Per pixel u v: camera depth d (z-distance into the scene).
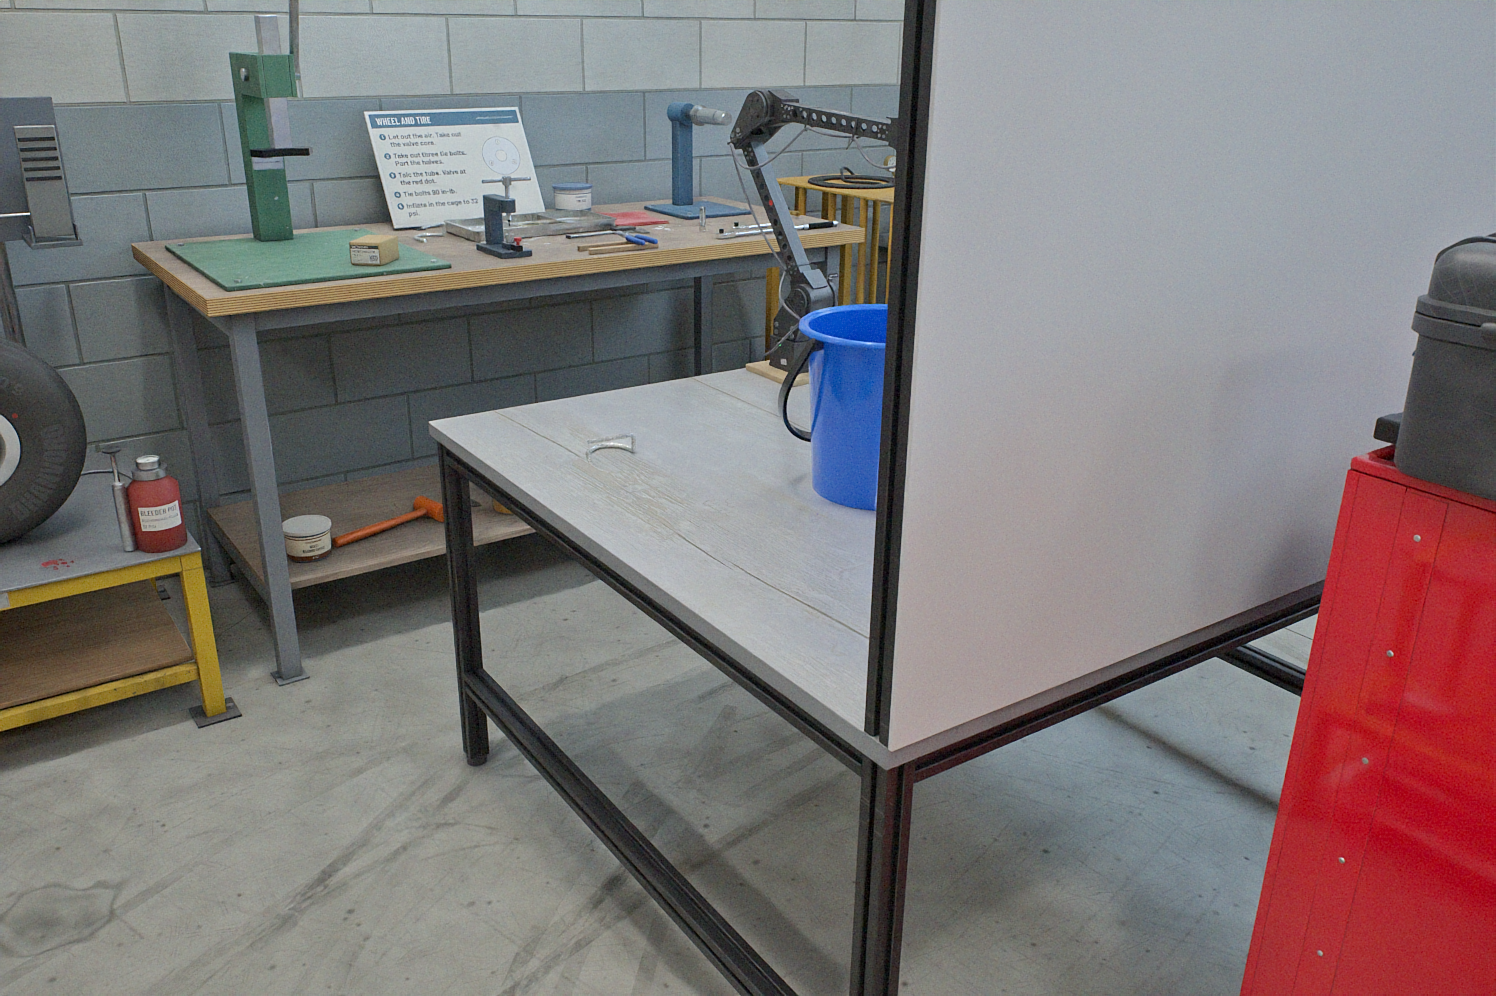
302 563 2.882
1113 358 1.259
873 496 1.863
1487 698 1.149
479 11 3.323
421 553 2.952
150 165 2.978
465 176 3.303
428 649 2.956
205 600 2.564
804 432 2.002
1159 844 2.287
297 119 3.139
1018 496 1.242
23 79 2.776
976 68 1.036
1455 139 1.499
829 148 4.144
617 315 3.866
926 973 1.970
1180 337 1.312
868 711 1.275
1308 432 1.519
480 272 2.725
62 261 2.932
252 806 2.362
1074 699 1.457
